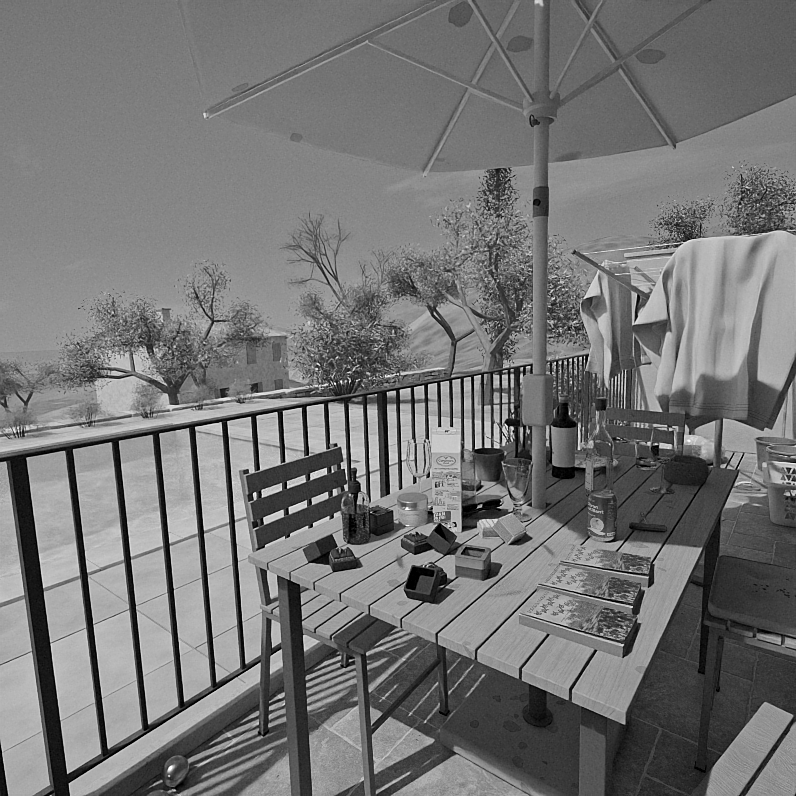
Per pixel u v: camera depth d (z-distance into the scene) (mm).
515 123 1935
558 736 1504
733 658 1919
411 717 1677
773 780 901
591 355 3517
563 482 1692
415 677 1868
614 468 1834
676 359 2738
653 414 2338
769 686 1768
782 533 3007
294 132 1781
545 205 1364
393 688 1815
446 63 1626
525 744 1479
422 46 1530
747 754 956
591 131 1959
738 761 942
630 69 1663
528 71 1689
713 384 2569
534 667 787
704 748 1432
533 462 1471
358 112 1755
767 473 3292
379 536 1299
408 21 1408
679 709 1676
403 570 1114
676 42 1488
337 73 1562
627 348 3713
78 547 1306
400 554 1193
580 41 1169
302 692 1276
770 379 2450
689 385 2635
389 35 1464
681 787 1397
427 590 995
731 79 1574
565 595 969
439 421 2573
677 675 1837
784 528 3076
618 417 2447
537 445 1454
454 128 1996
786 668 1855
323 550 1143
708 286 2535
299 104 1655
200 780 1465
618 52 1600
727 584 1495
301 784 1292
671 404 2665
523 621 896
